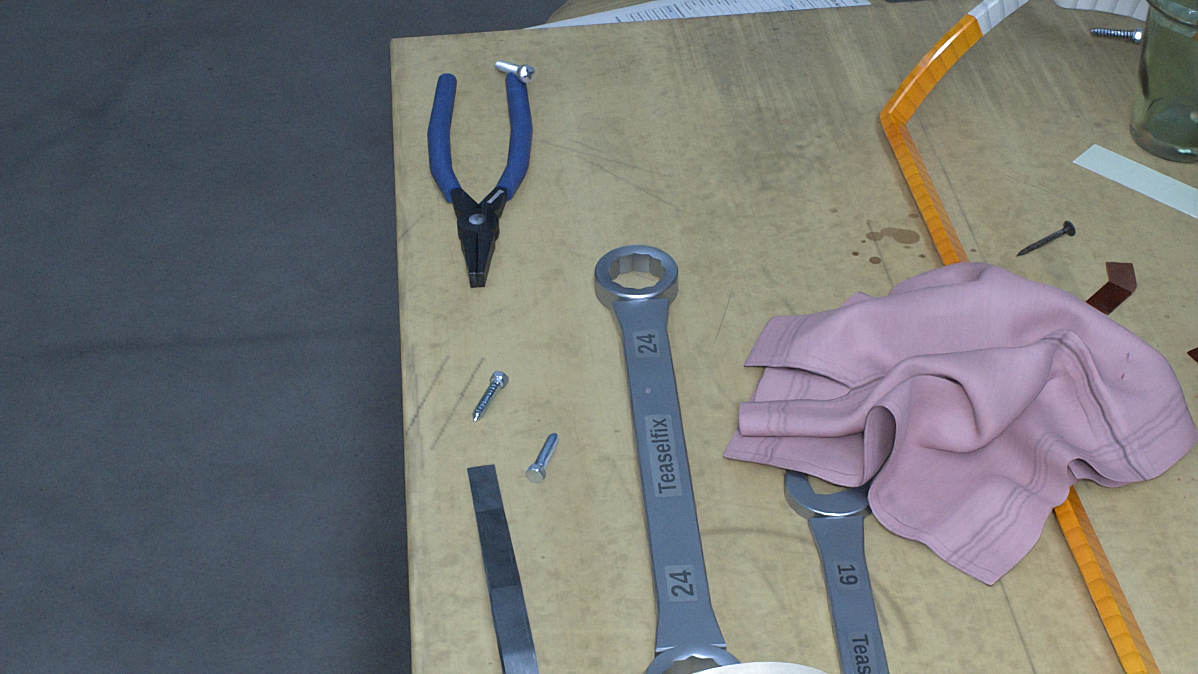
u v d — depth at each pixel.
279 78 2.452
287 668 1.663
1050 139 0.924
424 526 0.719
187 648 1.683
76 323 2.053
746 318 0.817
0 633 1.700
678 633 0.662
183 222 2.200
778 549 0.707
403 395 0.781
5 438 1.907
